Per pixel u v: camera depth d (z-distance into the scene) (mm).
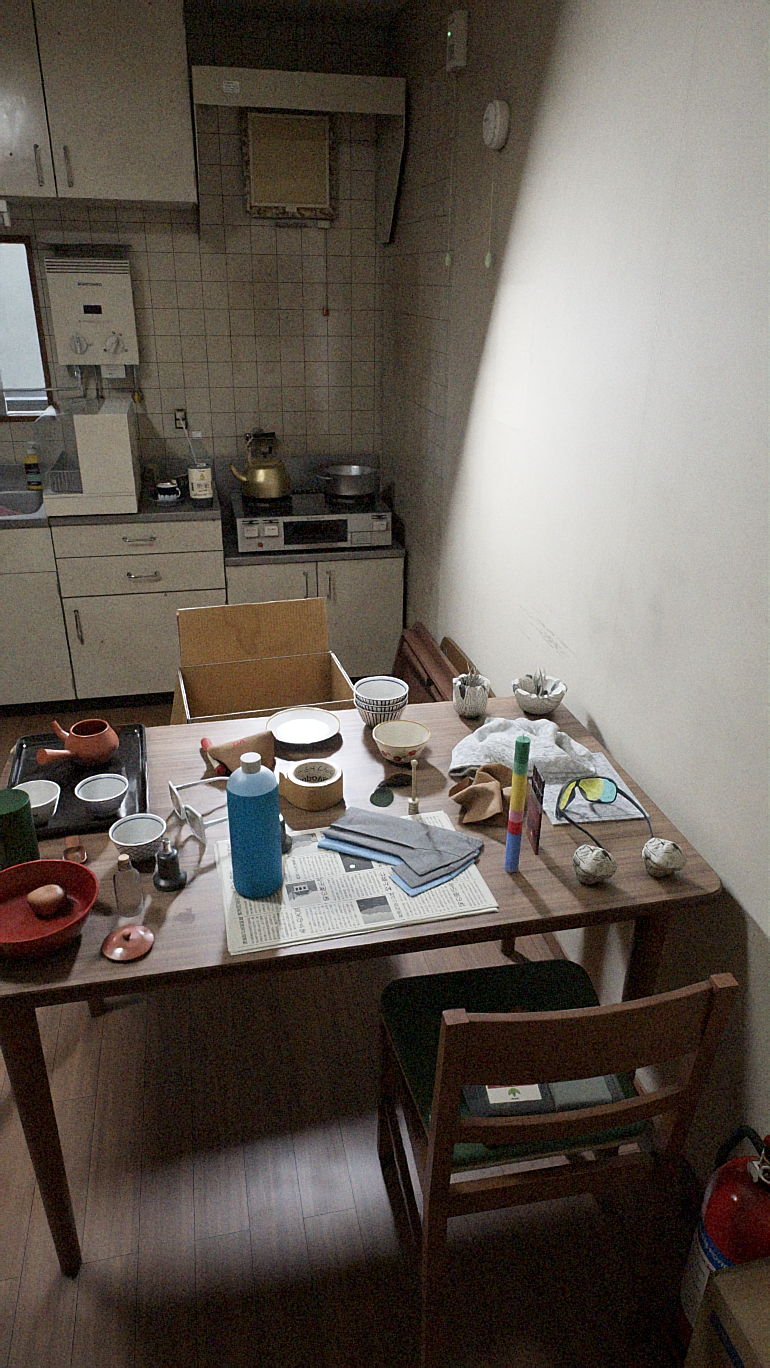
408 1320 1478
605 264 1717
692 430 1468
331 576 3454
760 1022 1414
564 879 1429
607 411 1758
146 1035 2025
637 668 1722
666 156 1478
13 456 3525
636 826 1572
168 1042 2008
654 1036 1117
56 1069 1935
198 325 3471
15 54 2708
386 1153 1743
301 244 3429
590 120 1730
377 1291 1520
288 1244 1592
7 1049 1290
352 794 1657
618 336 1689
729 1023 1503
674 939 1665
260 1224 1625
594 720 1934
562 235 1895
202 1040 2014
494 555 2496
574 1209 1659
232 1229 1615
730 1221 1248
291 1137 1790
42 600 3245
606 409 1762
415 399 3210
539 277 2032
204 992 2150
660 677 1637
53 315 3220
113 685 3447
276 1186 1693
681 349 1481
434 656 2876
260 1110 1847
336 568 3444
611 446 1753
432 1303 1316
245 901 1365
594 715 1932
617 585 1776
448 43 2419
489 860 1474
